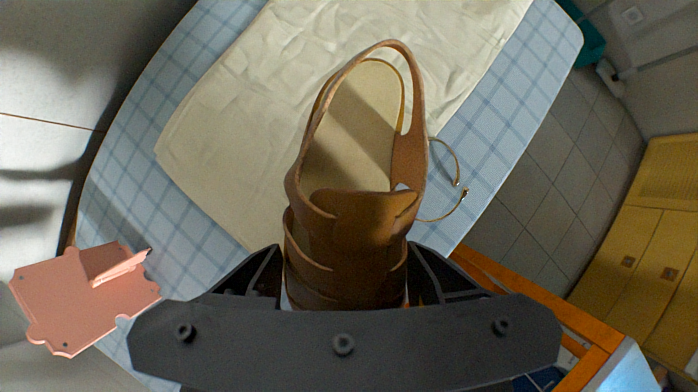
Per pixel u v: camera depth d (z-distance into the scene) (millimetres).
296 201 80
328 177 124
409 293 115
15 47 84
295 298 118
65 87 141
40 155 149
